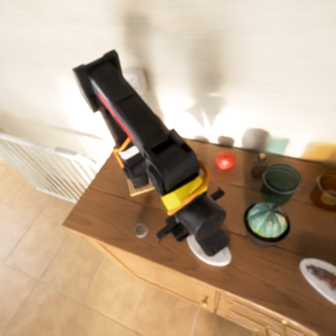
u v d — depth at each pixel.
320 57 0.530
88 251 1.595
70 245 1.641
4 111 1.344
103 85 0.395
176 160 0.330
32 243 1.696
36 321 1.400
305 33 0.506
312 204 0.676
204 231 0.354
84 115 1.063
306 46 0.522
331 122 0.638
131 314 1.336
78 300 1.425
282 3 0.483
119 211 0.755
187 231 0.474
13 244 1.716
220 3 0.518
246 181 0.748
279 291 0.562
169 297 1.356
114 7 0.615
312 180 0.716
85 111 1.035
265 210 0.532
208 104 0.742
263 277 0.583
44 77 0.957
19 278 1.562
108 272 1.492
